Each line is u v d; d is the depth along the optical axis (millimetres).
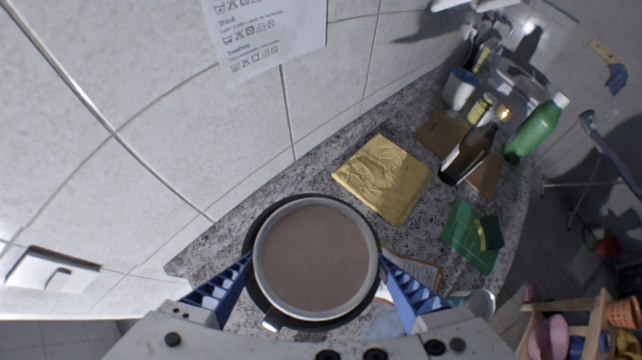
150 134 156
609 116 688
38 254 83
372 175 473
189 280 341
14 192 52
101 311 201
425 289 97
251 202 362
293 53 223
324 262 135
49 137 69
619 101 562
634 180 561
